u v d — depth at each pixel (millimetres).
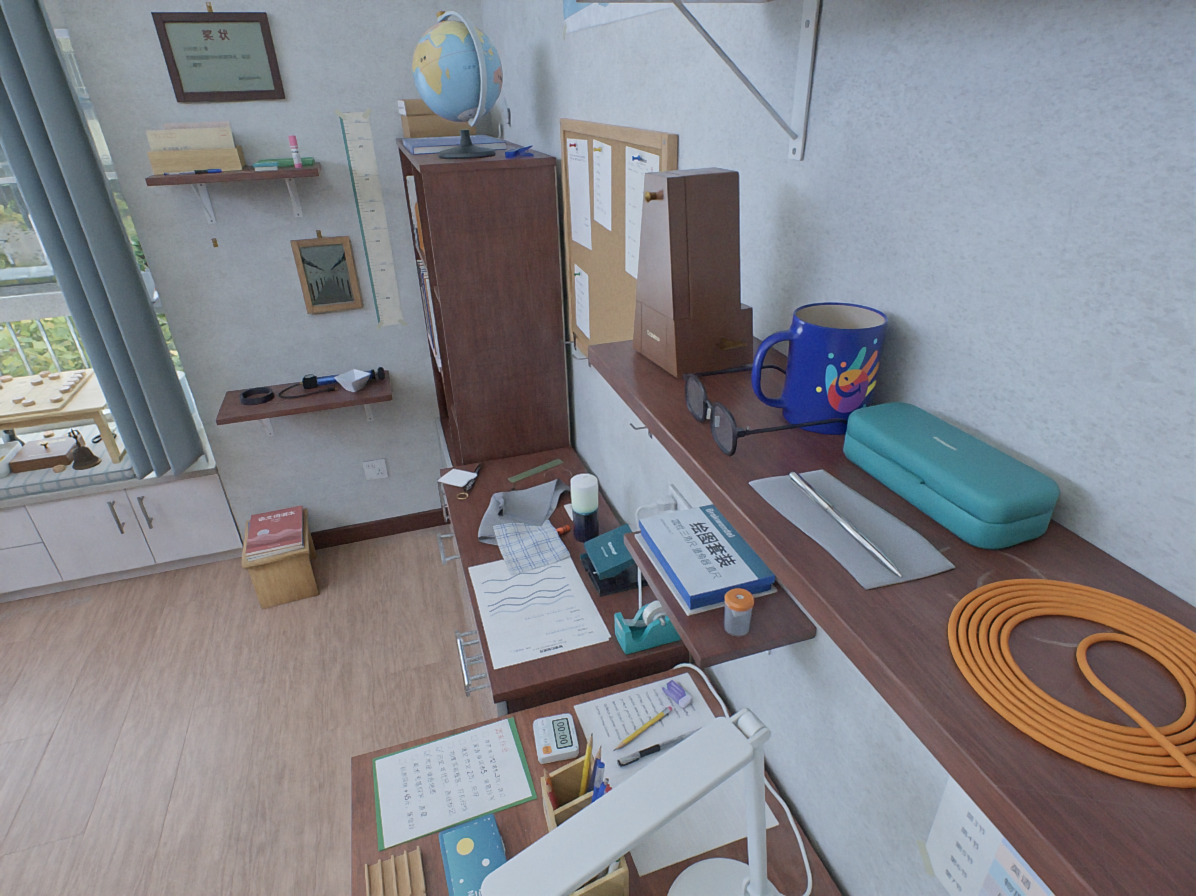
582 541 1494
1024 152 473
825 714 861
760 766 684
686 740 657
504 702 1153
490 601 1332
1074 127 437
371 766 1050
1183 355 399
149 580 2659
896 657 384
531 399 1800
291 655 2288
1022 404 509
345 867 1662
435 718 2046
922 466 497
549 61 1532
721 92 845
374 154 2236
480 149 1582
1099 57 415
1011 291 501
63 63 1855
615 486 1610
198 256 2213
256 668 2241
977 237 521
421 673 2204
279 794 1838
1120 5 399
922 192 566
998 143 491
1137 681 365
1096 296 442
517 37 1772
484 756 1059
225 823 1769
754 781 697
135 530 2546
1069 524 488
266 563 2402
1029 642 392
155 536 2580
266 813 1791
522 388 1778
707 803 981
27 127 1824
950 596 428
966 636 397
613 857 583
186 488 2534
